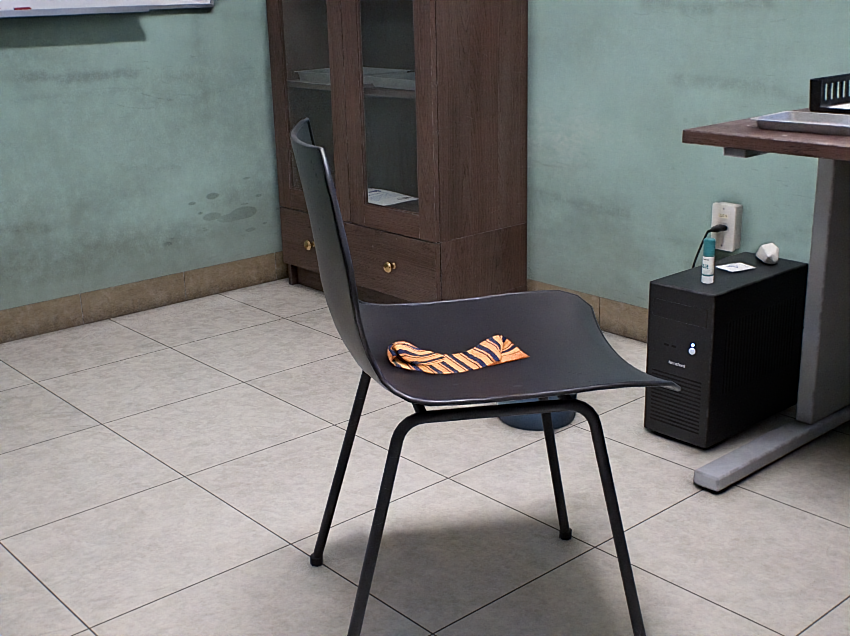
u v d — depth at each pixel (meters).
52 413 2.666
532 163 3.255
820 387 2.370
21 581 1.911
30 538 2.060
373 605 1.810
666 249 2.947
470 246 3.182
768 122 1.932
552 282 3.299
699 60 2.740
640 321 3.070
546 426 1.894
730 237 2.742
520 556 1.952
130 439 2.499
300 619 1.775
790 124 1.903
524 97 3.200
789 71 2.561
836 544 1.966
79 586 1.890
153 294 3.504
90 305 3.366
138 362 3.014
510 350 1.663
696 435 2.354
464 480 2.253
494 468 2.305
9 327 3.209
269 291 3.679
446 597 1.828
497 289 3.298
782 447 2.291
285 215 3.645
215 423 2.578
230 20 3.481
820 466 2.276
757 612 1.762
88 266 3.336
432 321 1.786
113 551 2.004
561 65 3.086
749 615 1.754
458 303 1.841
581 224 3.159
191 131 3.472
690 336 2.308
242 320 3.368
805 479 2.219
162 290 3.523
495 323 1.775
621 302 3.107
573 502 2.147
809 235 2.614
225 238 3.641
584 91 3.043
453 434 2.484
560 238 3.235
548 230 3.265
